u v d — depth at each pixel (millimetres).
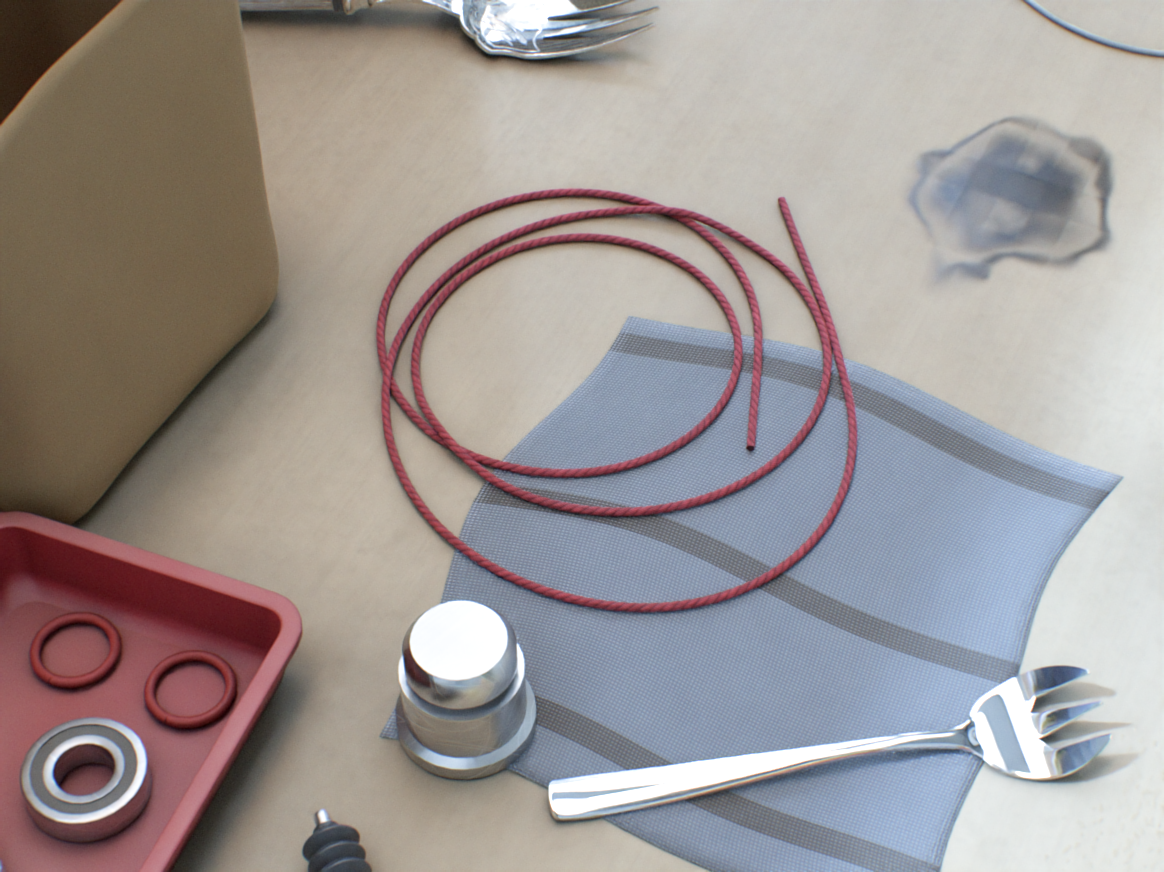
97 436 903
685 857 827
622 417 953
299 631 852
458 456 936
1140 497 926
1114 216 1023
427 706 830
